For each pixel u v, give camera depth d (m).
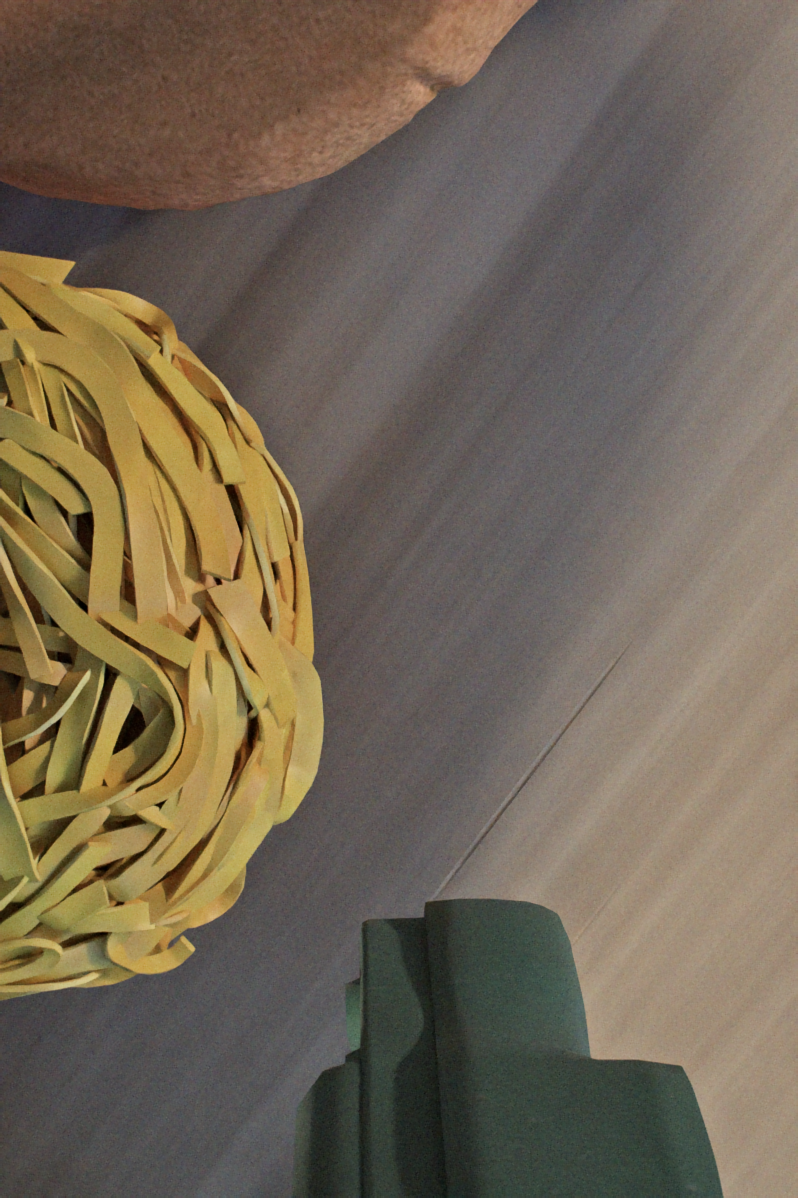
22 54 0.244
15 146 0.244
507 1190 0.097
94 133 0.241
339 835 0.253
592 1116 0.103
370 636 0.252
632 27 0.243
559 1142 0.100
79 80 0.242
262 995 0.256
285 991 0.255
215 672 0.225
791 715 0.234
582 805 0.242
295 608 0.238
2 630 0.227
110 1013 0.263
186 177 0.239
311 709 0.237
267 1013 0.256
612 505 0.242
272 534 0.236
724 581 0.237
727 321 0.238
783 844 0.234
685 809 0.238
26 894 0.228
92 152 0.241
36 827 0.227
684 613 0.239
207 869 0.231
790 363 0.235
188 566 0.227
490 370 0.248
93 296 0.237
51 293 0.235
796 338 0.235
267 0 0.234
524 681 0.245
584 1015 0.122
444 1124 0.103
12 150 0.244
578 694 0.243
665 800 0.239
